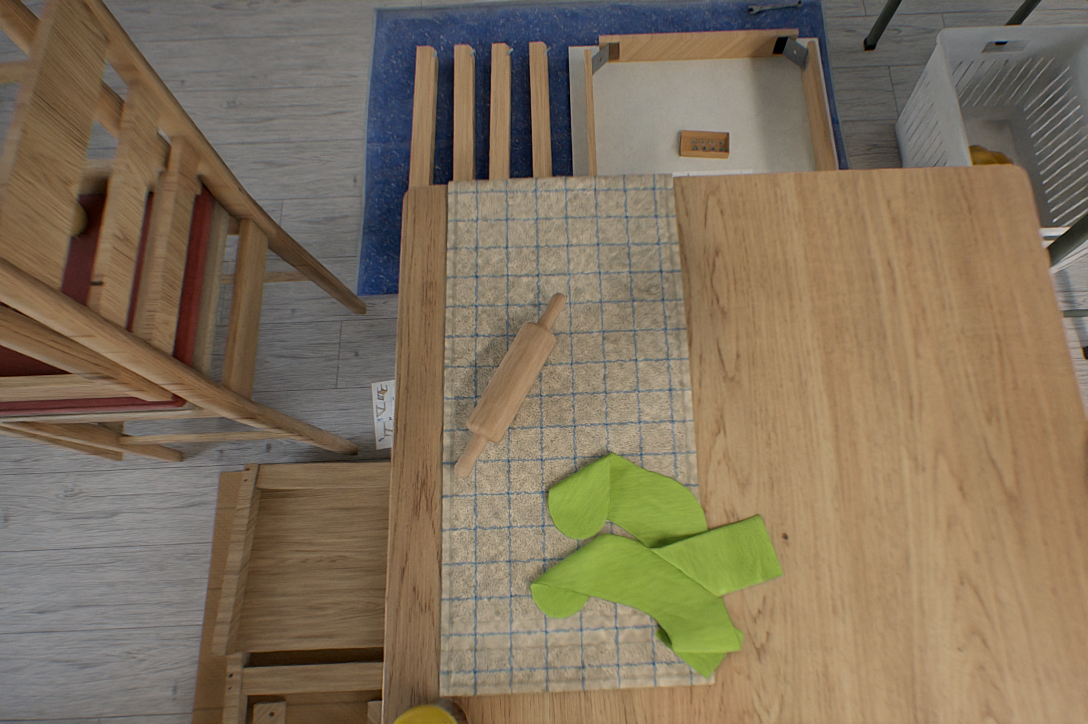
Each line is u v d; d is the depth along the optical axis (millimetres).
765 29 1685
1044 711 560
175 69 1653
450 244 676
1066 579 590
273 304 1477
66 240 632
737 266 674
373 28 1684
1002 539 599
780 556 595
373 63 1654
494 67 1590
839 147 1588
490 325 651
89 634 1285
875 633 577
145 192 767
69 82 637
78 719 1243
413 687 564
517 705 560
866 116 1617
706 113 1588
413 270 672
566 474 611
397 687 564
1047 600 585
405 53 1663
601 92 1604
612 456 611
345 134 1601
